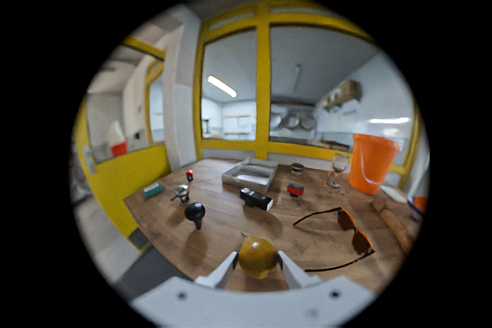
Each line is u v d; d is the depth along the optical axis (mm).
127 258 372
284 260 95
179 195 260
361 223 175
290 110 3649
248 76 2029
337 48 566
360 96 937
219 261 140
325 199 306
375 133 789
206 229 206
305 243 169
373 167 253
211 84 2353
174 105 612
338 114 1813
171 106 617
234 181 394
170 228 188
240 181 381
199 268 120
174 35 325
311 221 225
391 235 93
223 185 405
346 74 1036
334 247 142
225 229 212
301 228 209
